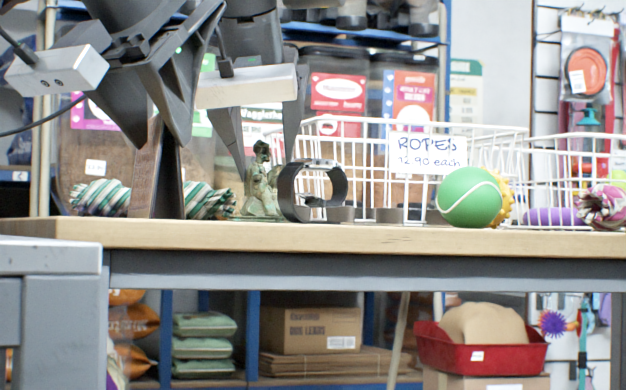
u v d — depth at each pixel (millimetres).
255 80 1000
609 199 1052
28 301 546
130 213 1053
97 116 3069
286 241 865
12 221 1052
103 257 827
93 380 557
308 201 1041
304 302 5551
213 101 1012
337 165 1034
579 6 3270
